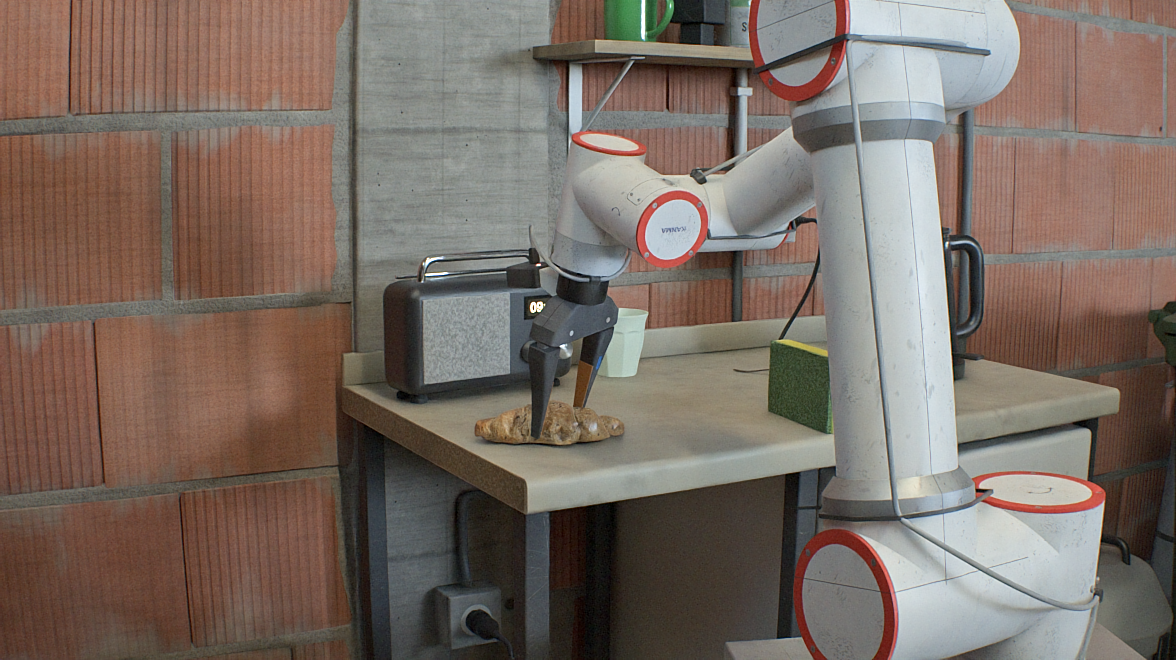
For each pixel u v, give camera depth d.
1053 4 2.471
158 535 1.738
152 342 1.703
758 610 1.722
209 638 1.793
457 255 1.729
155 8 1.638
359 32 1.767
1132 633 2.229
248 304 1.762
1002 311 2.496
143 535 1.727
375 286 1.830
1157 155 2.700
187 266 1.714
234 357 1.763
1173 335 2.426
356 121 1.786
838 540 0.925
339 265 1.820
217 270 1.735
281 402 1.806
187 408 1.739
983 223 2.437
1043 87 2.480
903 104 0.899
